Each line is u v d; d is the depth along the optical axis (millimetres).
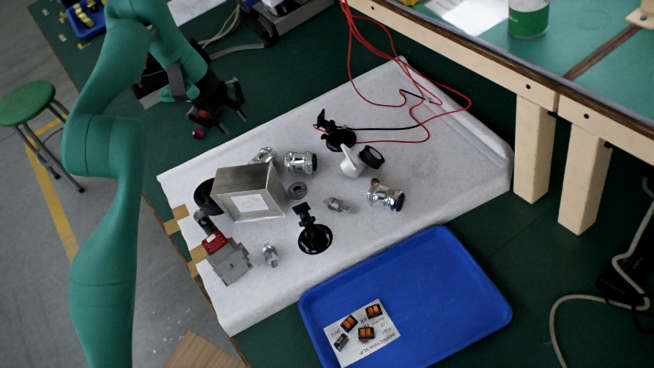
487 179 1112
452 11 997
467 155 1173
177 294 2103
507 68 883
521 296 971
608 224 1018
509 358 908
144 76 1696
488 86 1341
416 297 1019
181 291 2107
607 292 918
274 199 1127
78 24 2167
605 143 828
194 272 1201
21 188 2812
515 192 1111
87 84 776
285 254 1127
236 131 1486
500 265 1021
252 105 1544
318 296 1068
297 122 1393
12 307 2286
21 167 2935
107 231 737
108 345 753
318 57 1612
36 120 3208
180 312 2044
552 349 899
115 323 755
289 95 1529
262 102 1541
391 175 1191
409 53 1509
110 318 749
